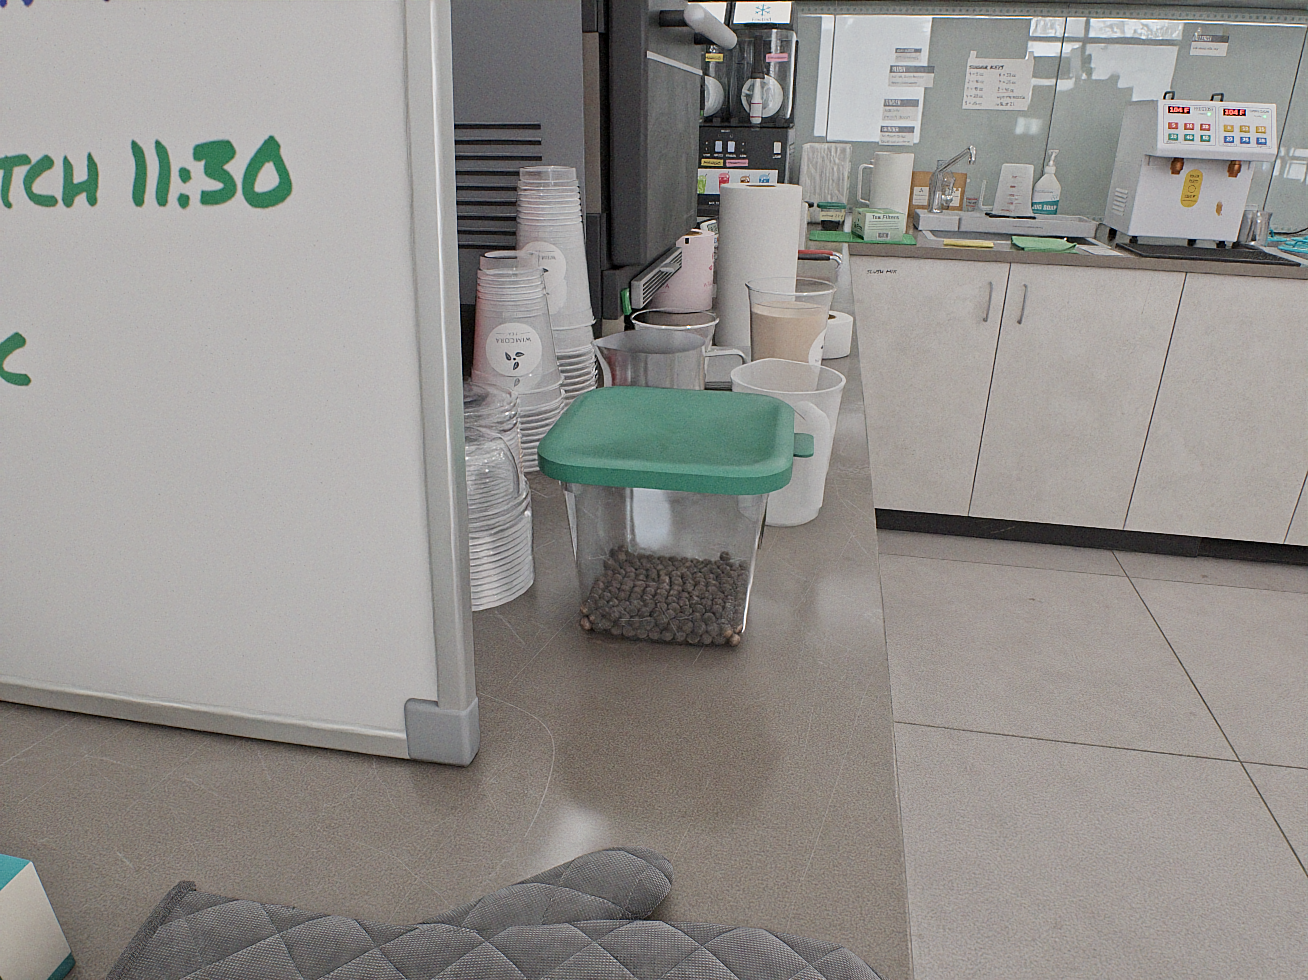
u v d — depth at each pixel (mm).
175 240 389
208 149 374
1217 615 2276
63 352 416
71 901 364
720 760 456
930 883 1470
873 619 586
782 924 362
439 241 365
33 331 415
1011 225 2576
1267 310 2209
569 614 589
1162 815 1610
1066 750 1784
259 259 385
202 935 326
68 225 395
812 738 473
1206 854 1519
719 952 325
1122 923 1387
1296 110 2719
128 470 430
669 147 1068
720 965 319
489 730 477
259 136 369
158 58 365
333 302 386
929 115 2957
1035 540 2670
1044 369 2390
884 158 2476
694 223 1324
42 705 482
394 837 404
